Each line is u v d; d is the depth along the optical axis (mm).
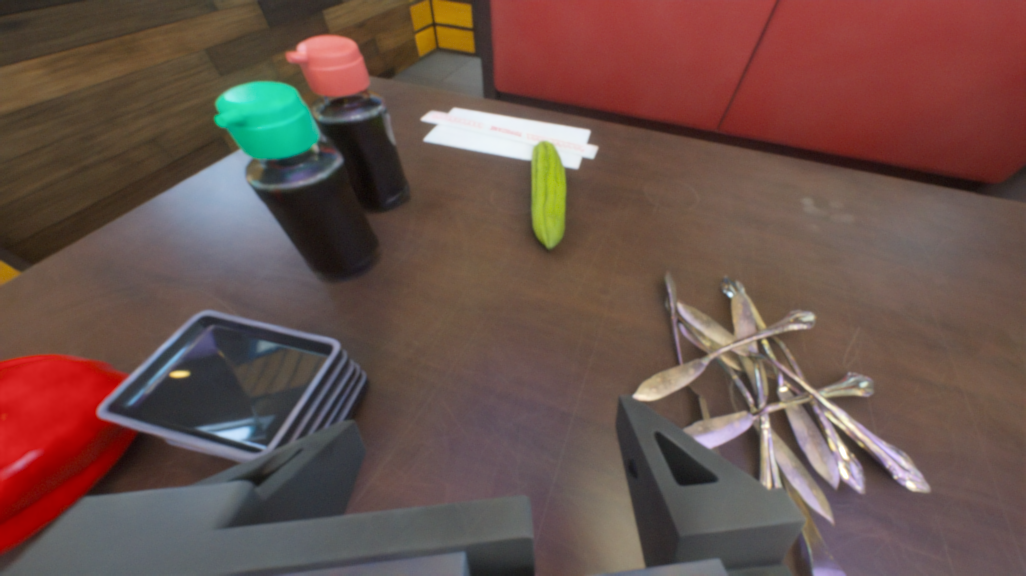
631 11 804
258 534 60
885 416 243
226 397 181
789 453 217
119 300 278
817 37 735
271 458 91
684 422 234
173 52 1290
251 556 57
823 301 309
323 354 199
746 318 275
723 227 369
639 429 107
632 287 310
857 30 708
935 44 688
